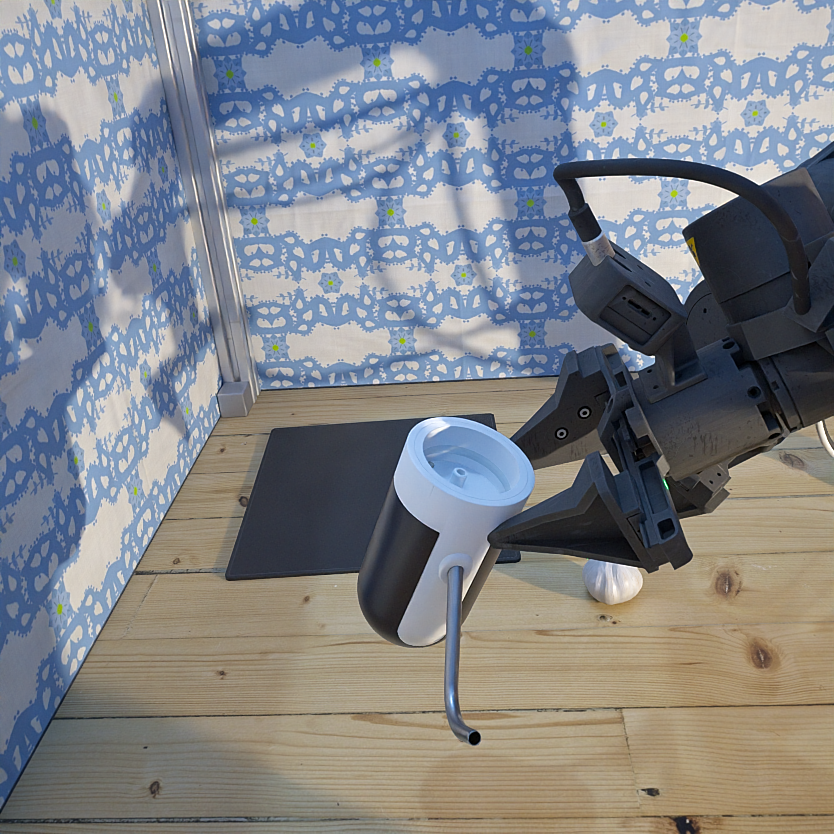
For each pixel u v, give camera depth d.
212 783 0.597
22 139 0.658
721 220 0.383
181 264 1.004
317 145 1.031
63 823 0.577
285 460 1.001
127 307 0.842
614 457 0.436
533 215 1.058
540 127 1.009
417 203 1.058
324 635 0.726
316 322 1.140
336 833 0.554
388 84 0.994
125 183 0.852
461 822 0.554
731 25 0.948
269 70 0.994
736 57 0.963
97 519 0.756
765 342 0.382
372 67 0.987
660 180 1.030
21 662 0.623
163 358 0.932
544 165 1.029
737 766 0.576
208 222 1.051
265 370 1.177
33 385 0.658
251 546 0.848
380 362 1.163
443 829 0.550
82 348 0.742
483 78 0.986
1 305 0.619
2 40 0.637
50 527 0.673
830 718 0.606
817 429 0.619
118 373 0.814
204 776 0.603
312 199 1.062
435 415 1.084
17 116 0.653
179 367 0.981
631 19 0.950
